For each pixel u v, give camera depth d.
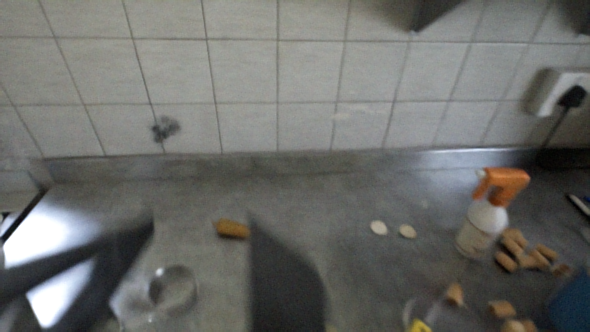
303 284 0.073
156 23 0.611
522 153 0.894
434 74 0.740
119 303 0.544
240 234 0.662
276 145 0.823
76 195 0.757
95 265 0.102
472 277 0.614
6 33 0.595
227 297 0.561
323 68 0.703
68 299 0.105
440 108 0.802
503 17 0.672
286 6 0.615
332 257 0.640
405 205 0.773
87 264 0.098
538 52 0.732
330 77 0.718
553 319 0.540
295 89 0.728
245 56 0.668
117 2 0.582
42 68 0.641
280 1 0.609
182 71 0.674
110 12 0.591
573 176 0.899
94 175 0.790
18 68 0.636
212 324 0.522
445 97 0.783
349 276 0.605
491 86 0.776
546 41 0.716
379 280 0.601
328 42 0.668
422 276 0.612
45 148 0.757
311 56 0.683
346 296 0.572
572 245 0.690
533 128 0.875
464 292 0.587
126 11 0.592
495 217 0.582
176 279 0.576
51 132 0.733
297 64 0.691
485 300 0.576
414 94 0.768
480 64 0.736
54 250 0.093
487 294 0.586
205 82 0.695
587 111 0.856
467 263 0.641
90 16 0.591
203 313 0.536
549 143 0.917
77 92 0.681
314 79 0.717
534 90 0.796
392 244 0.673
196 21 0.616
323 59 0.690
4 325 0.400
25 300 0.077
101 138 0.756
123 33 0.616
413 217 0.741
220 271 0.603
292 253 0.093
